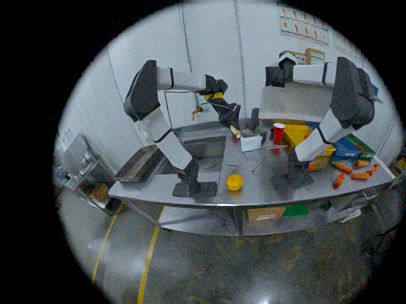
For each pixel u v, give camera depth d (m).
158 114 0.197
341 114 0.117
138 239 0.984
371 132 0.612
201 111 0.764
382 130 0.518
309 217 0.858
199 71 0.539
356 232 0.698
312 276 0.575
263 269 0.752
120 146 0.970
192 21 0.246
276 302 0.482
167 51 0.392
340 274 0.461
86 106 0.465
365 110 0.079
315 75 0.150
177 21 0.224
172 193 0.425
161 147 0.253
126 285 0.488
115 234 0.974
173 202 0.403
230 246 0.964
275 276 0.679
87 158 1.098
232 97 0.684
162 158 0.674
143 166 0.548
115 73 0.381
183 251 0.931
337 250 0.664
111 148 0.980
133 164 0.679
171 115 0.774
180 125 0.846
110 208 1.337
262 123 0.799
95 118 0.623
